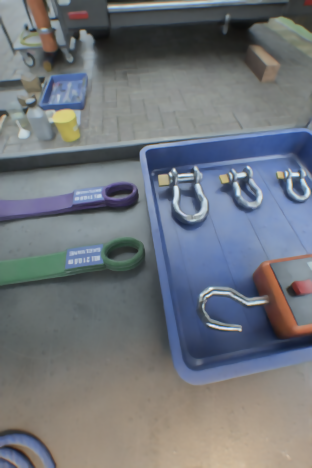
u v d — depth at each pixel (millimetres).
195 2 1437
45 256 271
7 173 367
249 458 174
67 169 371
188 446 179
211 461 174
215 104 1507
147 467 172
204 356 211
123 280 259
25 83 1541
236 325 205
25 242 290
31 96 1434
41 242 290
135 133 1321
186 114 1438
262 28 2426
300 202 319
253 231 291
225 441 180
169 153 339
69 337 225
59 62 1954
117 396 197
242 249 276
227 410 191
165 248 277
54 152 359
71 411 192
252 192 331
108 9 1400
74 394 199
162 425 186
